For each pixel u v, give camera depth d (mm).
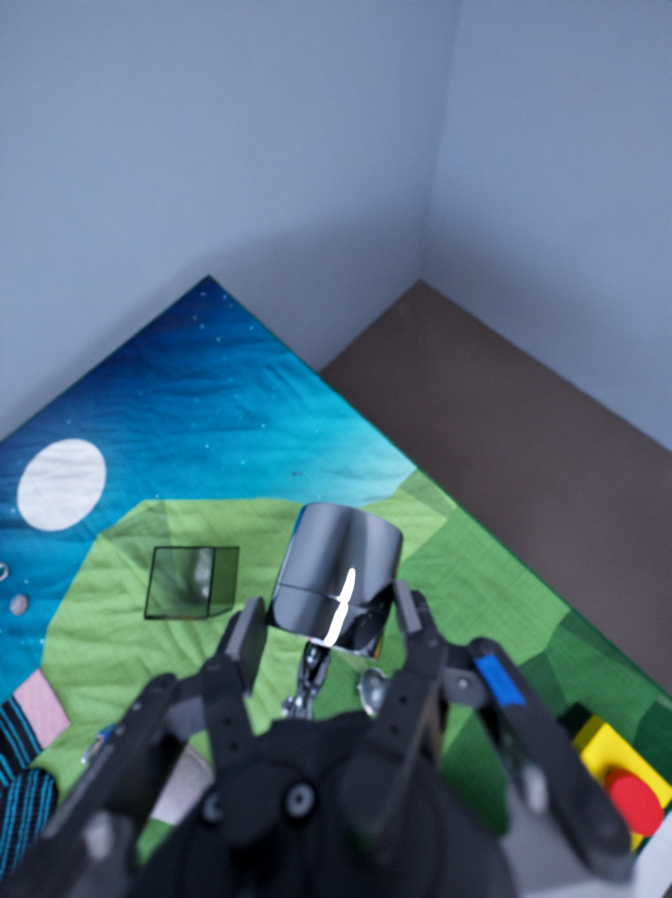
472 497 1182
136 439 552
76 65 416
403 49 704
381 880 72
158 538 501
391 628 436
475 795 381
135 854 91
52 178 464
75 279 560
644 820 303
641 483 1139
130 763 102
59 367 636
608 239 842
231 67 522
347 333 1333
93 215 521
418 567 453
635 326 945
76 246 532
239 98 555
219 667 130
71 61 411
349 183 836
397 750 90
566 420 1225
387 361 1367
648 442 1174
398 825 79
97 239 545
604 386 1164
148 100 480
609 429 1200
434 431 1264
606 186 771
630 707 389
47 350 602
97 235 542
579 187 809
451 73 835
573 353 1159
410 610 148
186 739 128
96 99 445
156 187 555
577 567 1088
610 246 849
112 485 533
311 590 154
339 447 512
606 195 782
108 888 81
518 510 1155
